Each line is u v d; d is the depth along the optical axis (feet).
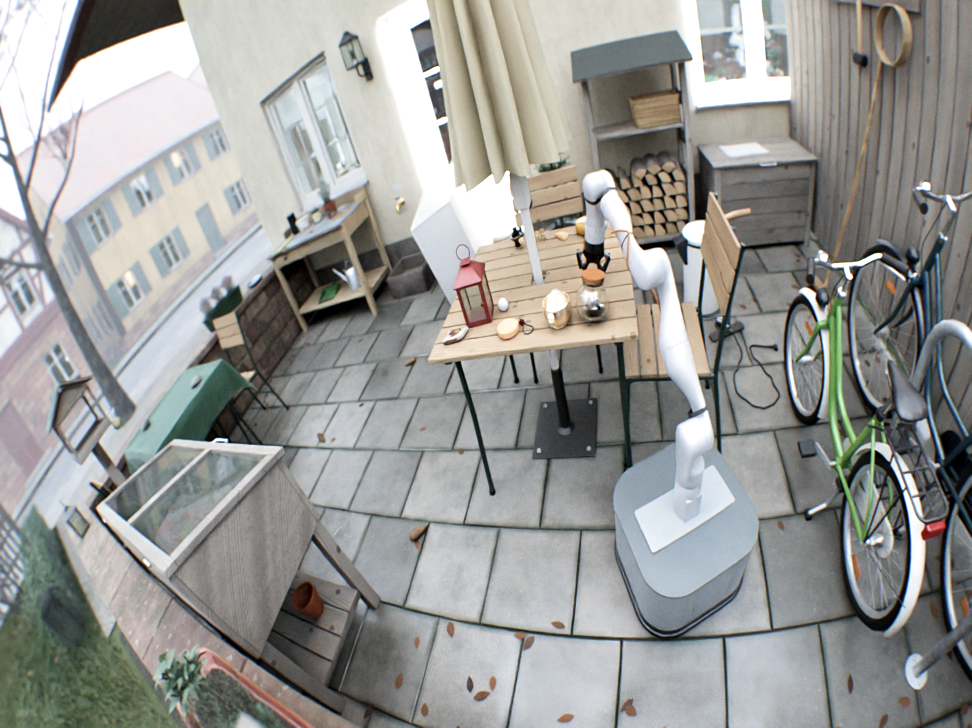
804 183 6.689
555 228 10.255
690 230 6.770
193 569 2.797
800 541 3.746
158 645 2.978
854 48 3.962
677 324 3.252
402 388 9.156
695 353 4.637
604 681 3.784
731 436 5.220
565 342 4.095
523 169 3.834
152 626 3.187
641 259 3.318
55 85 9.809
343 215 11.334
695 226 6.803
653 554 3.662
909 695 1.878
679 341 3.222
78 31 9.102
